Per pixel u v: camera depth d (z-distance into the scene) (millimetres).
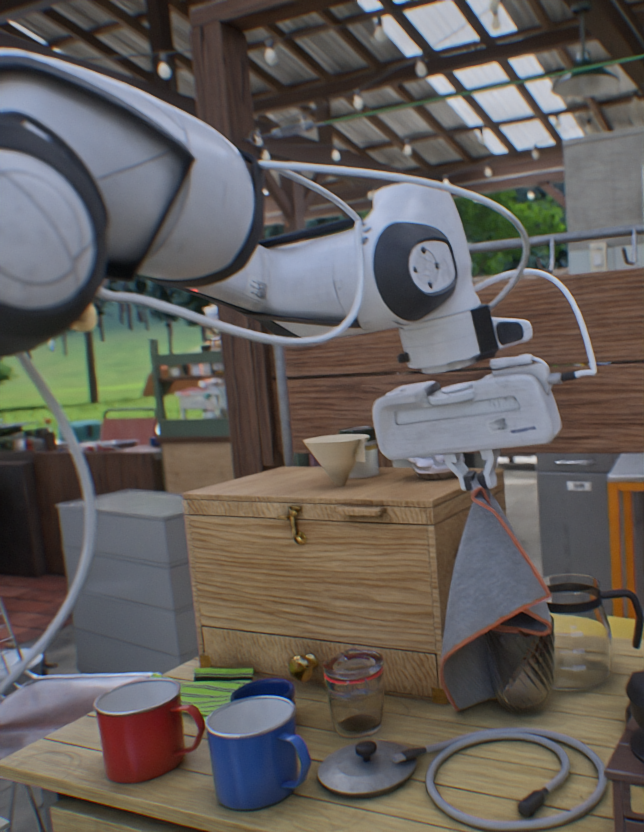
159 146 463
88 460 4312
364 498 955
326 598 998
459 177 7623
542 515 3074
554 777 776
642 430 1161
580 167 3421
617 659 1048
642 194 3329
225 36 1361
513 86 6462
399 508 935
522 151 7500
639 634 995
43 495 4502
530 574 827
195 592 1090
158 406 4035
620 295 1148
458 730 883
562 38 5405
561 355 1197
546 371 790
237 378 1435
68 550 2896
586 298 1170
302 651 1025
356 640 987
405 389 856
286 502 1005
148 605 2639
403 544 940
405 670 963
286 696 887
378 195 762
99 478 4295
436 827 707
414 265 691
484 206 29315
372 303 691
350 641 991
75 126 424
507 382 794
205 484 3982
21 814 2121
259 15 1338
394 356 1317
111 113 441
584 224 3447
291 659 999
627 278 1141
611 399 1174
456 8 5511
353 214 697
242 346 1420
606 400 1178
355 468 1104
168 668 2626
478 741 847
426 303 707
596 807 722
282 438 1297
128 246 479
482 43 5798
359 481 1079
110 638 2802
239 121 1391
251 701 819
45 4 5141
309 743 874
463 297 784
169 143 470
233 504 1041
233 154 521
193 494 1068
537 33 5653
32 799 1403
